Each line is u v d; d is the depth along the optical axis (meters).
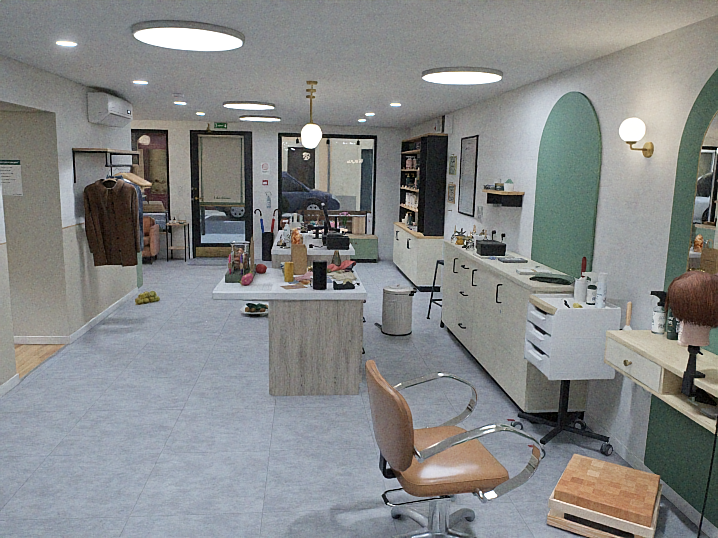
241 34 3.151
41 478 2.915
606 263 3.485
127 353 4.888
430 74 4.162
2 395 3.924
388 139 9.968
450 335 5.655
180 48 3.426
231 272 4.205
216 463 3.116
